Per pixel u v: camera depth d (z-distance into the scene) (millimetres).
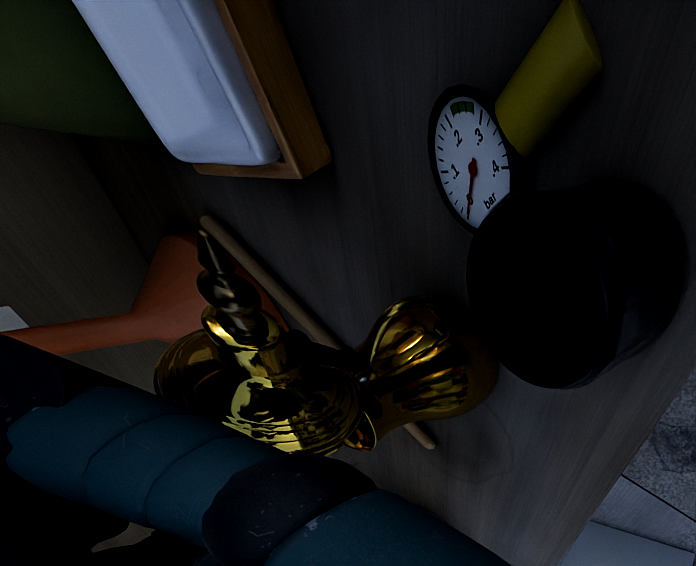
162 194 271
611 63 135
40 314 301
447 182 170
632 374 219
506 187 161
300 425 126
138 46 166
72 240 295
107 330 253
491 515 408
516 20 137
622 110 142
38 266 287
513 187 158
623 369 219
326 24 161
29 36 172
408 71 161
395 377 187
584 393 242
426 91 163
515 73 135
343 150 195
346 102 179
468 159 160
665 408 227
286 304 282
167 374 110
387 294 251
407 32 152
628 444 257
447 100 147
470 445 333
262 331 100
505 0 134
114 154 262
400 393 190
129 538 460
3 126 244
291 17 164
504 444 312
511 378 258
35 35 173
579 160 158
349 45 163
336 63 169
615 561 1505
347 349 157
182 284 272
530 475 328
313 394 127
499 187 163
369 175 199
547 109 138
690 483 1304
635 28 127
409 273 232
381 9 150
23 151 255
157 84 174
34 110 185
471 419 307
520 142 148
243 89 157
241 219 257
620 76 136
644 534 1614
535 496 348
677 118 138
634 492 1453
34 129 254
